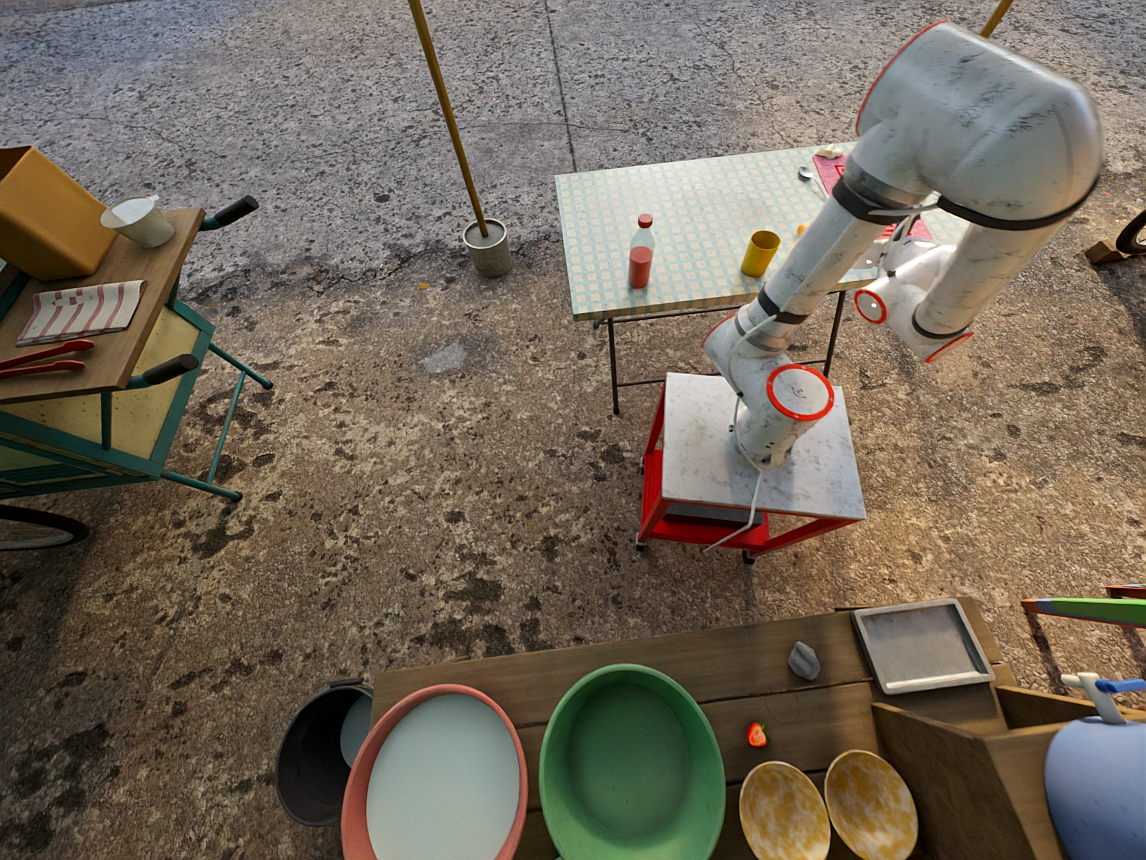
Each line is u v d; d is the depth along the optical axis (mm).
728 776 813
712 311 1801
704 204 1205
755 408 743
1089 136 365
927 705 851
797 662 872
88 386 852
